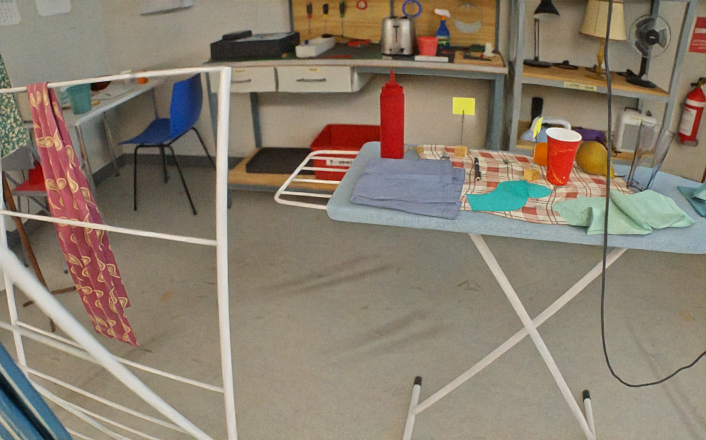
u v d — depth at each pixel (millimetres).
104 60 3093
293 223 2605
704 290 1877
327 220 2622
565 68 2256
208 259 2308
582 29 1988
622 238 756
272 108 3022
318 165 2532
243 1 2692
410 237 2438
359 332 1826
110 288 799
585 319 1799
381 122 1033
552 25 2331
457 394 1521
